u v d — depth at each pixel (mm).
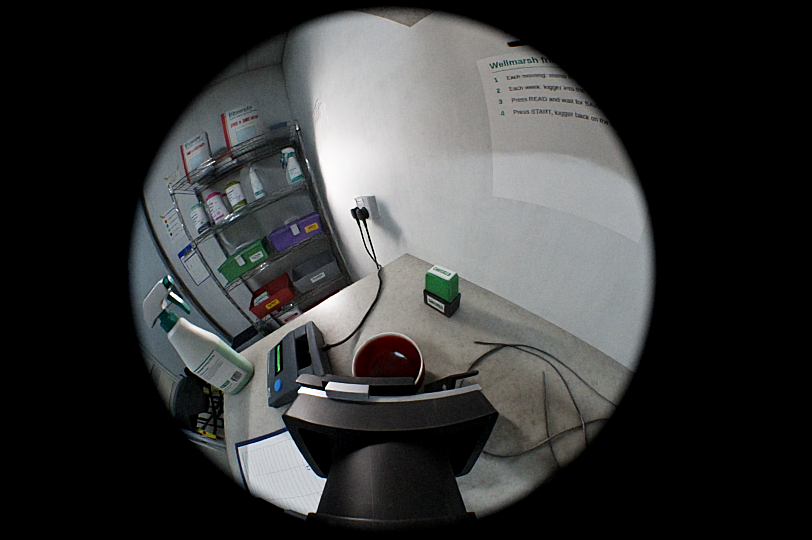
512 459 54
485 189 180
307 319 298
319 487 52
